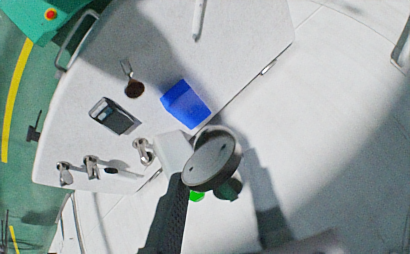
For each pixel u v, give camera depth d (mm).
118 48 294
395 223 200
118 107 395
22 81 557
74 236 1177
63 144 386
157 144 522
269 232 61
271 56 505
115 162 549
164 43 334
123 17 248
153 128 522
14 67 476
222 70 470
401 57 206
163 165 495
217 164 110
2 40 337
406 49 172
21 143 776
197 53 392
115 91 367
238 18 350
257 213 74
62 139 374
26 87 594
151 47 328
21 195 1044
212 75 469
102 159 508
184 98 422
